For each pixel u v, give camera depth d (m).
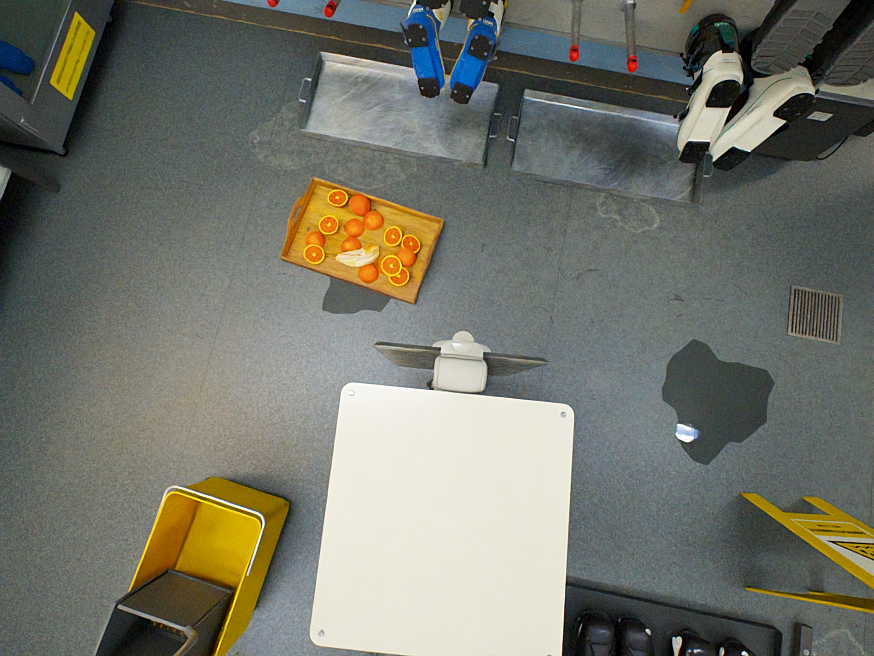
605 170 1.854
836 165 1.865
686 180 1.848
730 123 1.398
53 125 1.702
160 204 1.830
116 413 1.701
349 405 0.846
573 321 1.761
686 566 1.624
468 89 1.395
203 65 1.927
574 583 1.614
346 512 0.817
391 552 0.806
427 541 0.809
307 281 1.782
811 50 1.030
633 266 1.796
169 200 1.833
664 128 1.883
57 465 1.671
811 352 1.745
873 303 1.776
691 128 1.400
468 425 0.841
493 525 0.814
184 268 1.789
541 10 1.532
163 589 1.288
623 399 1.715
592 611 1.572
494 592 0.797
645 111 1.846
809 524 1.450
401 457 0.832
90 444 1.683
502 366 1.082
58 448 1.681
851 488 1.667
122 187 1.841
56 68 1.669
